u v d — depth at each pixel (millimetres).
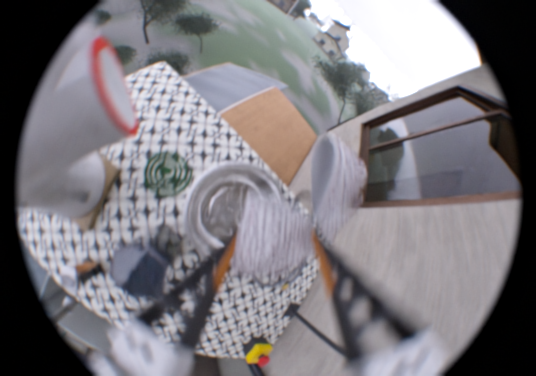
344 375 125
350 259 426
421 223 278
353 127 1224
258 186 312
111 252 131
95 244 113
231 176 285
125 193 164
